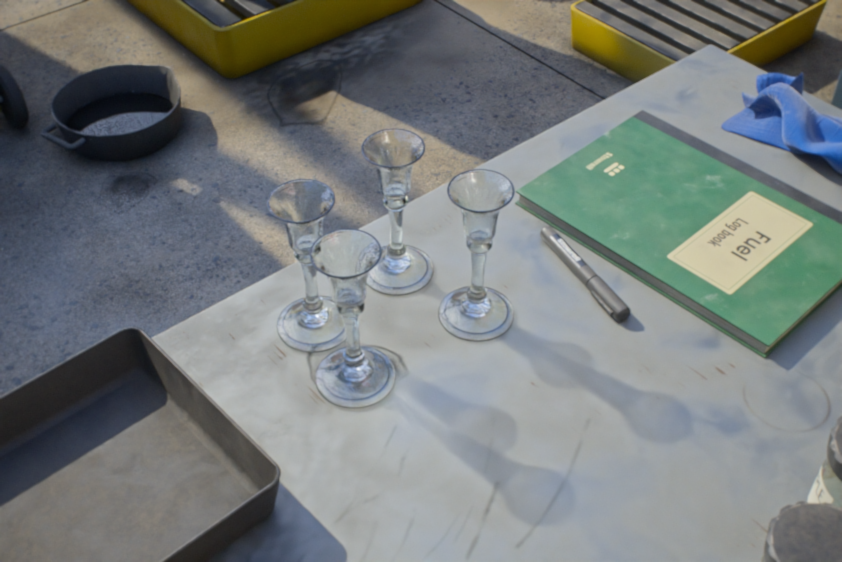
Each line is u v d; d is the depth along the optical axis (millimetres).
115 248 2393
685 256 1004
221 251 2384
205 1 2892
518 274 1013
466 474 840
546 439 866
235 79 2912
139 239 2416
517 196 1101
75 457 849
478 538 797
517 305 981
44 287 2299
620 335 953
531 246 1043
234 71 2894
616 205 1061
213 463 844
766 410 888
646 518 809
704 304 956
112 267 2346
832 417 882
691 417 882
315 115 2782
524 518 810
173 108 2639
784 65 2957
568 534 799
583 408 890
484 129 2733
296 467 846
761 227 1035
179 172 2601
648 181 1090
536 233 1057
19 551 785
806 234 1028
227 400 898
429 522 807
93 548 787
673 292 981
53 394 868
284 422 880
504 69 2946
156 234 2428
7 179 2583
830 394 901
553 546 791
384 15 3151
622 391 904
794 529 676
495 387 907
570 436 868
